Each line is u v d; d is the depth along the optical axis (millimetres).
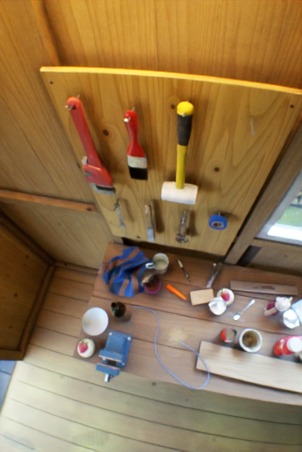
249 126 540
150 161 711
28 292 1945
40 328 2012
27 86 630
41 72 520
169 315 1201
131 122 553
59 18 462
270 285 1230
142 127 608
